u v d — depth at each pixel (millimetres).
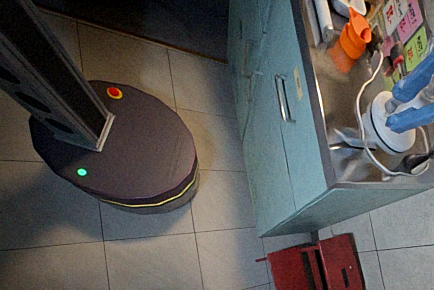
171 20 1082
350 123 402
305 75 401
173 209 926
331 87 390
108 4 951
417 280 661
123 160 687
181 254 950
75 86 523
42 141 599
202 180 1043
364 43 413
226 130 1143
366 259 869
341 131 386
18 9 371
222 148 1117
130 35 977
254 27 656
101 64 905
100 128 645
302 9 382
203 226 1014
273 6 507
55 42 450
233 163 1136
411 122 239
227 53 1111
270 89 605
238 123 1109
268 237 1175
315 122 392
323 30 383
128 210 816
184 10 1125
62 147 618
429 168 529
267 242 1167
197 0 1170
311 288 1265
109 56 924
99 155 658
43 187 763
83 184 629
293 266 952
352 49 417
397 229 703
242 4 738
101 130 651
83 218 804
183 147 785
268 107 643
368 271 868
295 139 500
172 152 762
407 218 662
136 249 871
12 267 699
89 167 642
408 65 526
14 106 756
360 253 899
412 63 516
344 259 791
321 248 745
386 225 745
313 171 442
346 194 461
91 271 793
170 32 1071
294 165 527
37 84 431
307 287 973
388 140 437
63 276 755
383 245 771
